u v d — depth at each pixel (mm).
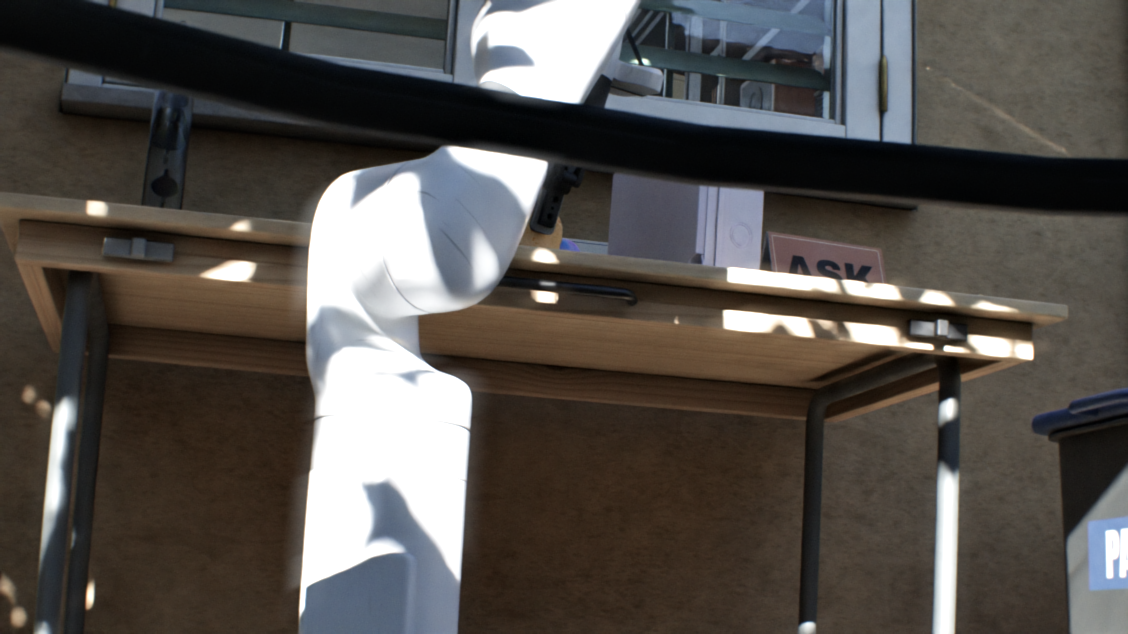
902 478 2182
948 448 1651
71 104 1993
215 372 2012
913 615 2153
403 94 303
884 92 2274
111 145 2030
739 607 2104
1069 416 1856
